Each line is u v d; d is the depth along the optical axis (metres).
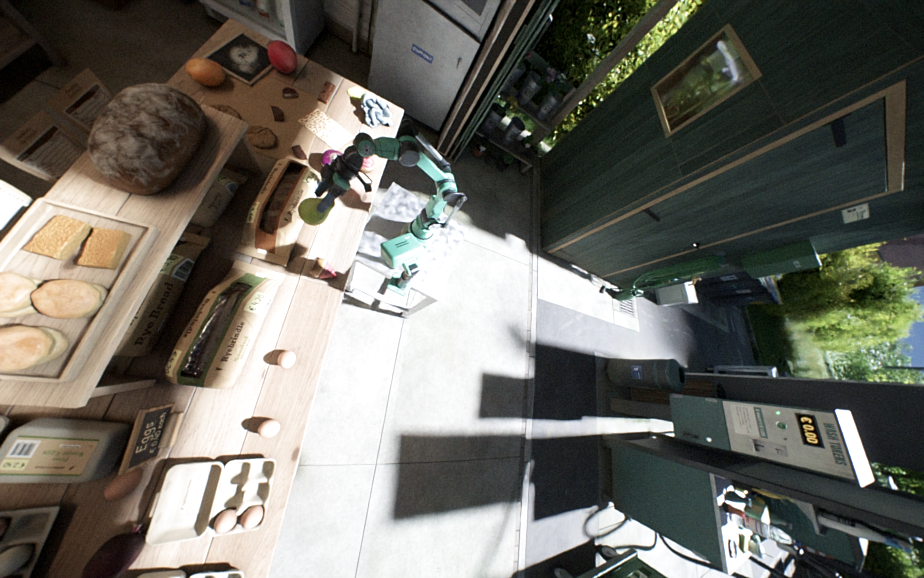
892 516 1.072
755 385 2.153
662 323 3.545
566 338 2.372
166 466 0.472
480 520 1.534
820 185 1.276
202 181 0.479
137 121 0.379
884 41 0.829
